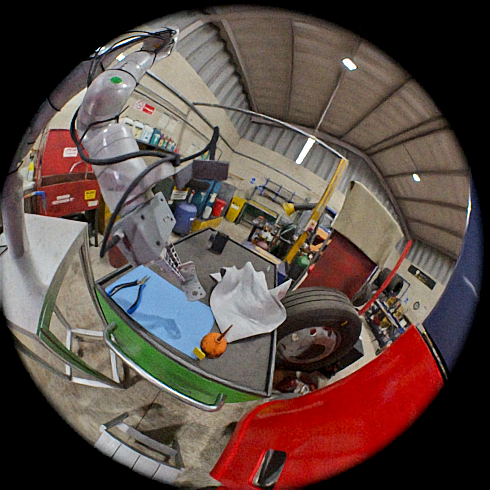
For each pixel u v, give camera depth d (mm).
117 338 300
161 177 112
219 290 392
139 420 250
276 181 4873
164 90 1025
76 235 232
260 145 4612
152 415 342
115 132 78
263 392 183
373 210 805
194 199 2849
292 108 2966
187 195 2595
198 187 2059
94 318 668
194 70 990
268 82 1973
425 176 1148
